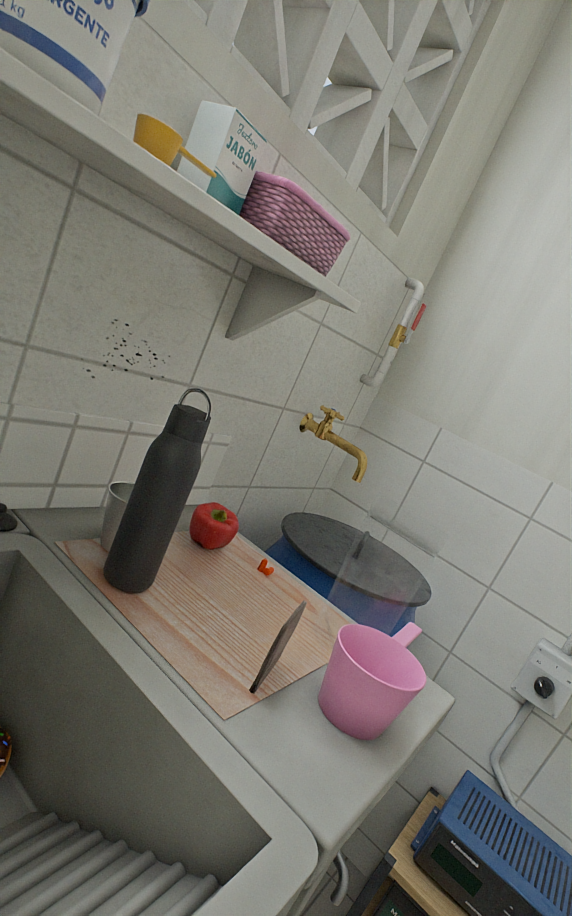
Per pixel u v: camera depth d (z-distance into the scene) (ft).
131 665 1.873
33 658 2.152
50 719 2.077
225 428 3.449
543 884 3.362
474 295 4.367
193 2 2.139
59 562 2.268
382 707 1.954
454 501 4.411
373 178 3.690
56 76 1.418
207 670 2.017
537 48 4.069
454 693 4.375
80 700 1.972
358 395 4.593
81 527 2.627
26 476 2.478
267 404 3.665
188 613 2.320
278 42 2.546
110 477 2.876
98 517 2.802
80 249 2.172
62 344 2.316
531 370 4.111
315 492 4.882
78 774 1.970
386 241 3.810
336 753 1.902
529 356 4.121
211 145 2.096
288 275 2.615
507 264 4.225
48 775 2.078
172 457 2.082
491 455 4.252
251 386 3.439
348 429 4.764
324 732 1.981
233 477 3.785
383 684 1.908
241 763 1.674
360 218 3.461
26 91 1.330
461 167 4.081
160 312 2.623
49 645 2.091
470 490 4.339
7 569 2.236
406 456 4.655
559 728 3.934
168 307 2.644
